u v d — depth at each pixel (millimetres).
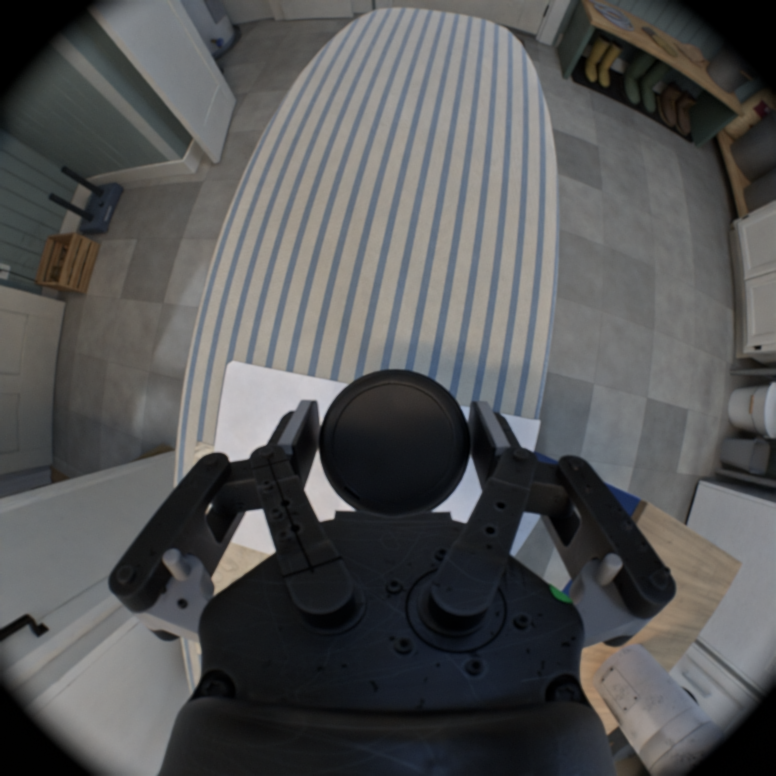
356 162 299
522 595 57
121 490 593
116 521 472
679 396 1128
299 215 301
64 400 1200
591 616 54
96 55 401
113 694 210
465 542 65
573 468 92
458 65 296
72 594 255
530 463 97
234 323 302
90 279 1195
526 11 946
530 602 55
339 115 300
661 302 1129
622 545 63
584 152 1135
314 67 301
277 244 301
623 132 1127
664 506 1129
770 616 455
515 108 295
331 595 51
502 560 58
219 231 1175
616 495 344
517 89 294
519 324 296
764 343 870
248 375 301
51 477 1202
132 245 1188
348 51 300
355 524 78
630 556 60
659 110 1100
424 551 70
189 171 1156
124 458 1189
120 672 238
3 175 603
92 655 200
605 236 1136
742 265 995
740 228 957
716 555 281
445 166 297
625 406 1136
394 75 298
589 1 672
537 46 1135
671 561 284
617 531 68
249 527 301
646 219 1129
